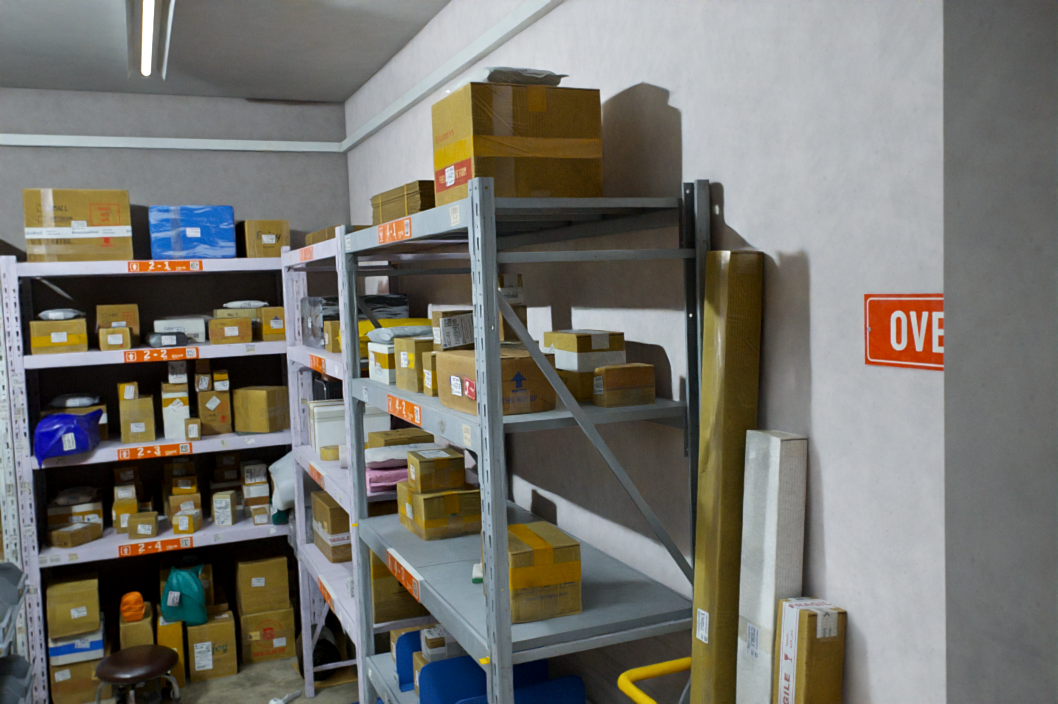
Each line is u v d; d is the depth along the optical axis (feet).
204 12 11.502
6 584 7.434
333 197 17.260
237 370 16.775
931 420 4.845
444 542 8.800
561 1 8.491
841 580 5.556
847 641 5.543
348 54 13.778
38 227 13.755
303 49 13.406
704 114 6.566
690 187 6.605
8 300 13.556
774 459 5.713
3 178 15.228
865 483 5.319
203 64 14.075
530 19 9.029
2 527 13.686
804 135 5.613
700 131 6.624
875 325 5.151
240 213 16.651
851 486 5.426
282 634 15.594
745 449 6.059
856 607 5.453
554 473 9.384
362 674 10.101
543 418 6.340
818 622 5.451
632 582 7.435
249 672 15.107
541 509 9.756
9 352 13.596
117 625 16.245
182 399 15.017
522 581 6.599
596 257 6.224
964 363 2.440
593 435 6.247
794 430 5.869
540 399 6.643
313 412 13.109
